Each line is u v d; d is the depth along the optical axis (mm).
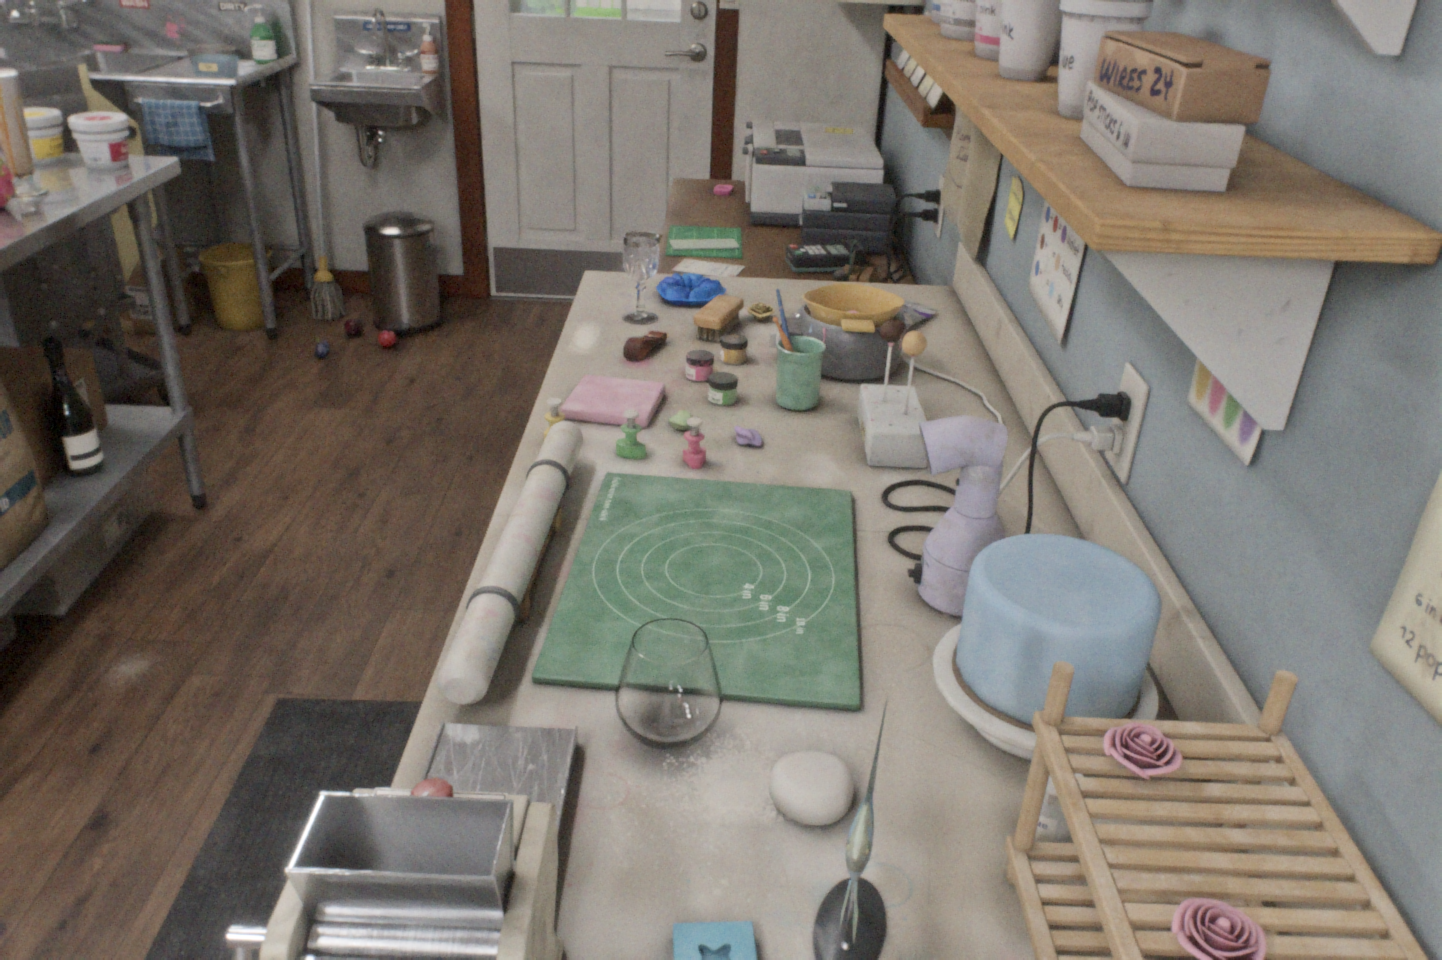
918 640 1112
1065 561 969
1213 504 1012
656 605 1130
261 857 1955
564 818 887
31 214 2191
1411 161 741
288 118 4081
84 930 1815
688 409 1566
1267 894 649
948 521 1134
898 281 2478
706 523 1276
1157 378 1152
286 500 3040
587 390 1566
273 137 4217
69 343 3139
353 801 650
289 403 3573
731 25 3990
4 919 1827
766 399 1606
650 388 1580
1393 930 630
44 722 2238
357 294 4481
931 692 1042
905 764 956
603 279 2043
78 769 2129
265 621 2560
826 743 975
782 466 1427
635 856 856
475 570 1191
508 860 646
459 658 965
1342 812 789
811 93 3184
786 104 3199
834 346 1641
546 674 1028
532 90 4131
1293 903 811
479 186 4276
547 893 694
